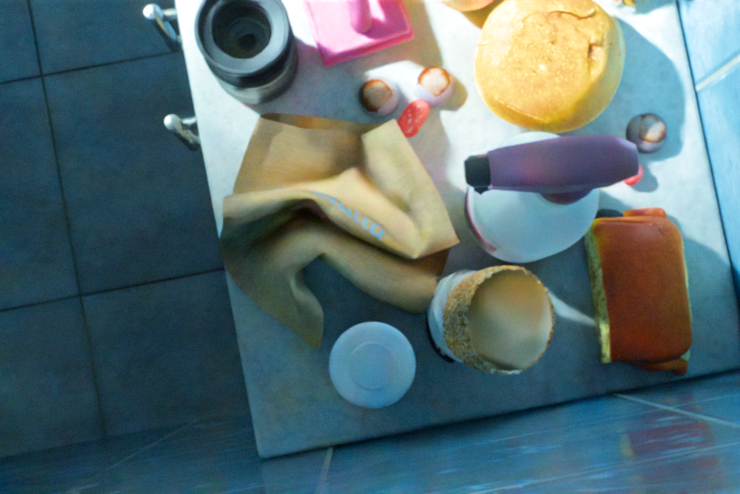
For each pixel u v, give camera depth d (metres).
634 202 0.929
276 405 0.918
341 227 0.892
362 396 0.760
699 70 0.923
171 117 1.046
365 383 0.738
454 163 0.930
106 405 1.751
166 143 1.773
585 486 0.520
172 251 1.764
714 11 0.864
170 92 1.778
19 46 1.780
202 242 1.765
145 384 1.753
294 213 0.922
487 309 0.853
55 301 1.759
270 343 0.921
